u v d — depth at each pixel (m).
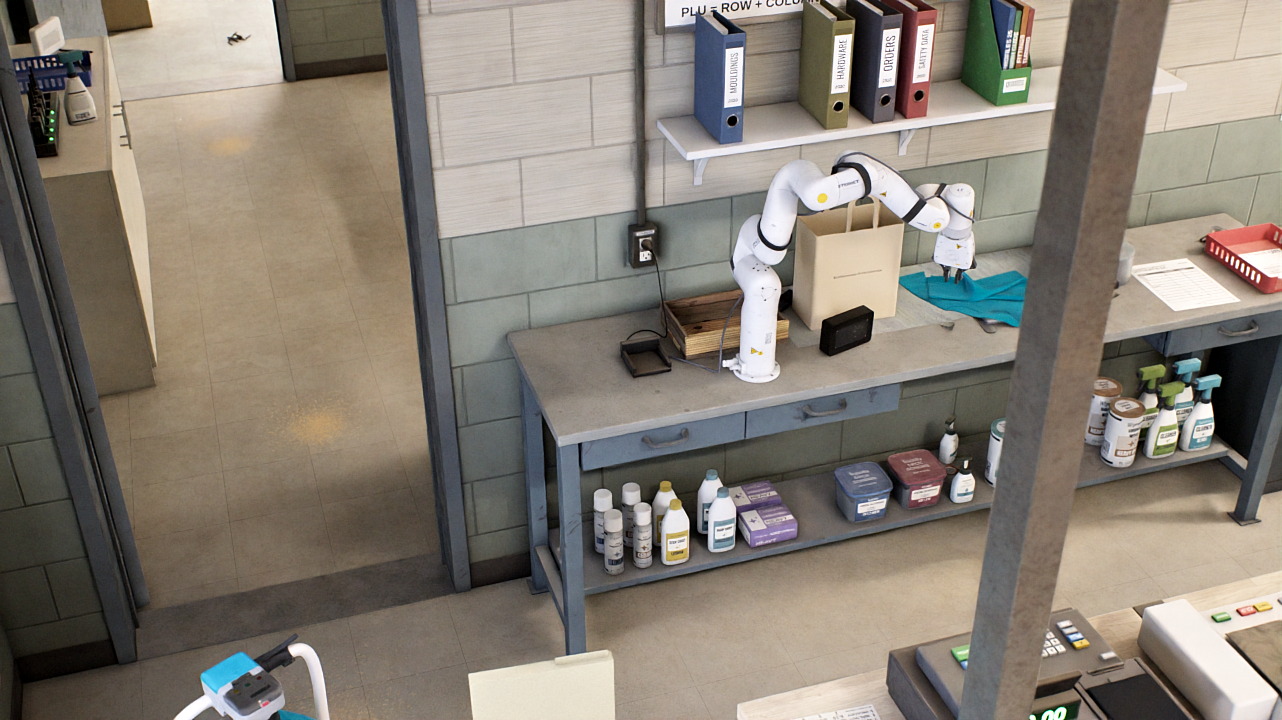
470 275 3.926
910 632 4.317
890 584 4.503
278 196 6.948
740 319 4.078
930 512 4.476
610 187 3.919
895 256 4.003
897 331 4.041
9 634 4.067
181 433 5.244
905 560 4.601
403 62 3.545
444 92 3.630
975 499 4.530
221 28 9.048
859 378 3.835
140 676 4.188
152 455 5.128
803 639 4.296
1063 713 2.395
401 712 4.058
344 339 5.800
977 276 4.309
